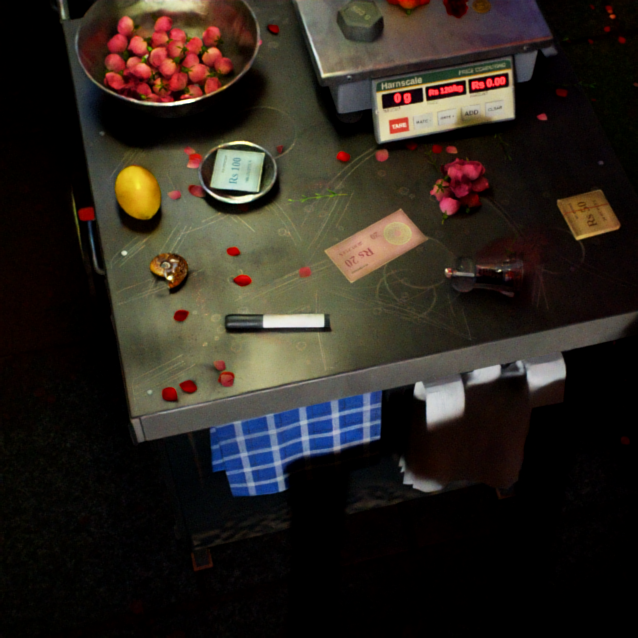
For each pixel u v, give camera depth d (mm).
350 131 1601
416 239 1498
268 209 1521
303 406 1433
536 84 1661
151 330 1412
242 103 1625
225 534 2020
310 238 1496
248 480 1663
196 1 1664
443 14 1557
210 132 1593
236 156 1538
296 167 1562
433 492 2109
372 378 1417
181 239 1490
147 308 1429
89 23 1602
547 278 1471
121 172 1485
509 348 1444
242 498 1902
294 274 1464
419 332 1420
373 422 1601
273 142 1586
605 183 1561
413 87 1541
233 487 1681
